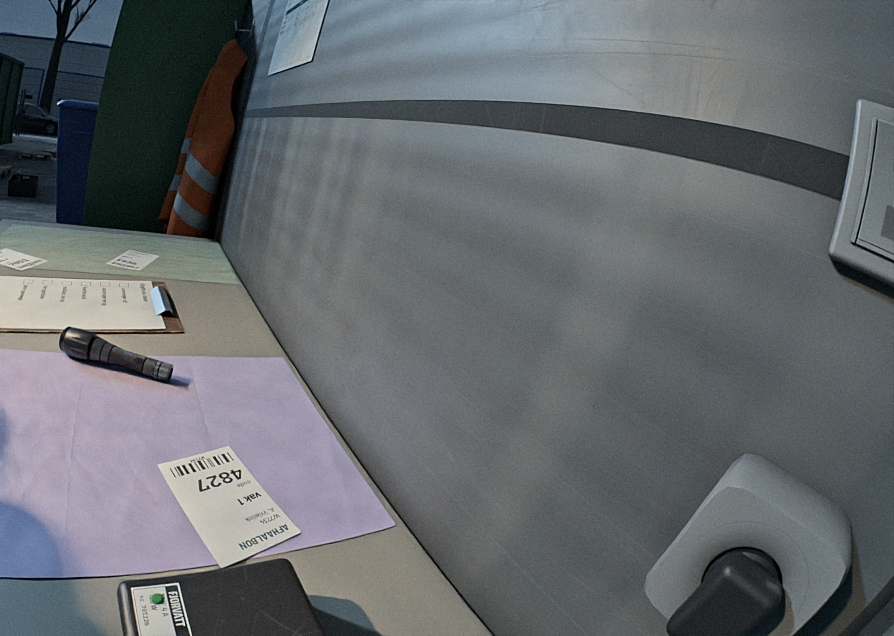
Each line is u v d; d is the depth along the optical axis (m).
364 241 0.476
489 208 0.318
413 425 0.379
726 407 0.165
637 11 0.206
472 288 0.330
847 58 0.102
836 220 0.117
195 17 1.257
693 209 0.187
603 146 0.235
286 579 0.235
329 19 0.627
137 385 0.457
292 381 0.574
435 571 0.320
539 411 0.266
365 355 0.458
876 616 0.063
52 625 0.173
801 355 0.135
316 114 0.628
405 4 0.434
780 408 0.141
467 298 0.334
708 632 0.099
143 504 0.304
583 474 0.231
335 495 0.386
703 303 0.181
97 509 0.279
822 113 0.121
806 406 0.130
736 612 0.093
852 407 0.109
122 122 1.285
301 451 0.437
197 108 1.190
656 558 0.180
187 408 0.448
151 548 0.266
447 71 0.367
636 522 0.196
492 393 0.303
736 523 0.119
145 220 1.461
